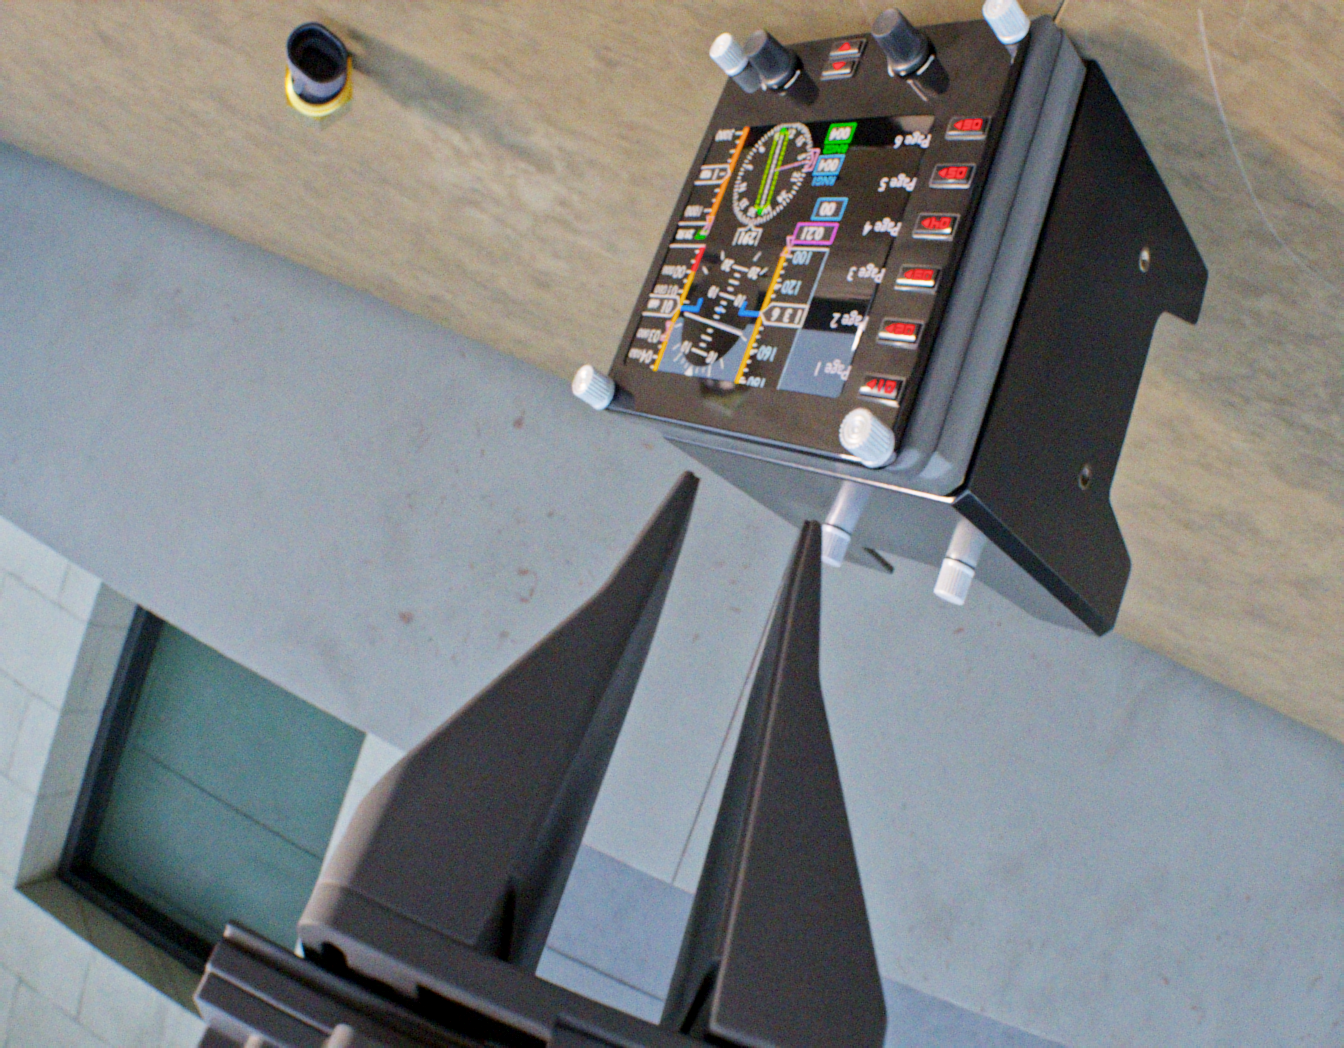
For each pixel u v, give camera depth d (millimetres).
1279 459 363
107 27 448
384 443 801
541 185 443
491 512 795
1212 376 332
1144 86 218
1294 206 228
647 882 3061
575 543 793
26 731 2662
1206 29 190
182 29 419
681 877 767
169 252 818
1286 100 196
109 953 2624
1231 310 287
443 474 798
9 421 803
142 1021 2576
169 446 800
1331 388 296
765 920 123
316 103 379
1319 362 286
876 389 198
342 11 350
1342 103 187
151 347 809
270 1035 107
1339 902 762
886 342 201
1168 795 773
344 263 744
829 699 781
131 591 787
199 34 418
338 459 799
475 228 538
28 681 2677
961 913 764
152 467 798
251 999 109
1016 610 788
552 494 797
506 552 792
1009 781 775
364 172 522
